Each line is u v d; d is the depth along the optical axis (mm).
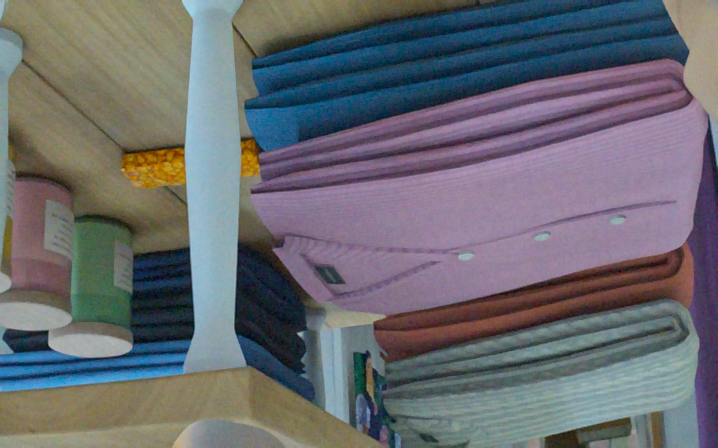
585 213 747
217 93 630
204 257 600
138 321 1099
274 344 1166
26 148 880
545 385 919
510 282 867
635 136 636
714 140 2308
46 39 724
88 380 1091
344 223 718
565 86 653
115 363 1085
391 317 986
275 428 558
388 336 985
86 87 789
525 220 737
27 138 863
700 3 75
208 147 617
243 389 533
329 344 2482
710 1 71
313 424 619
